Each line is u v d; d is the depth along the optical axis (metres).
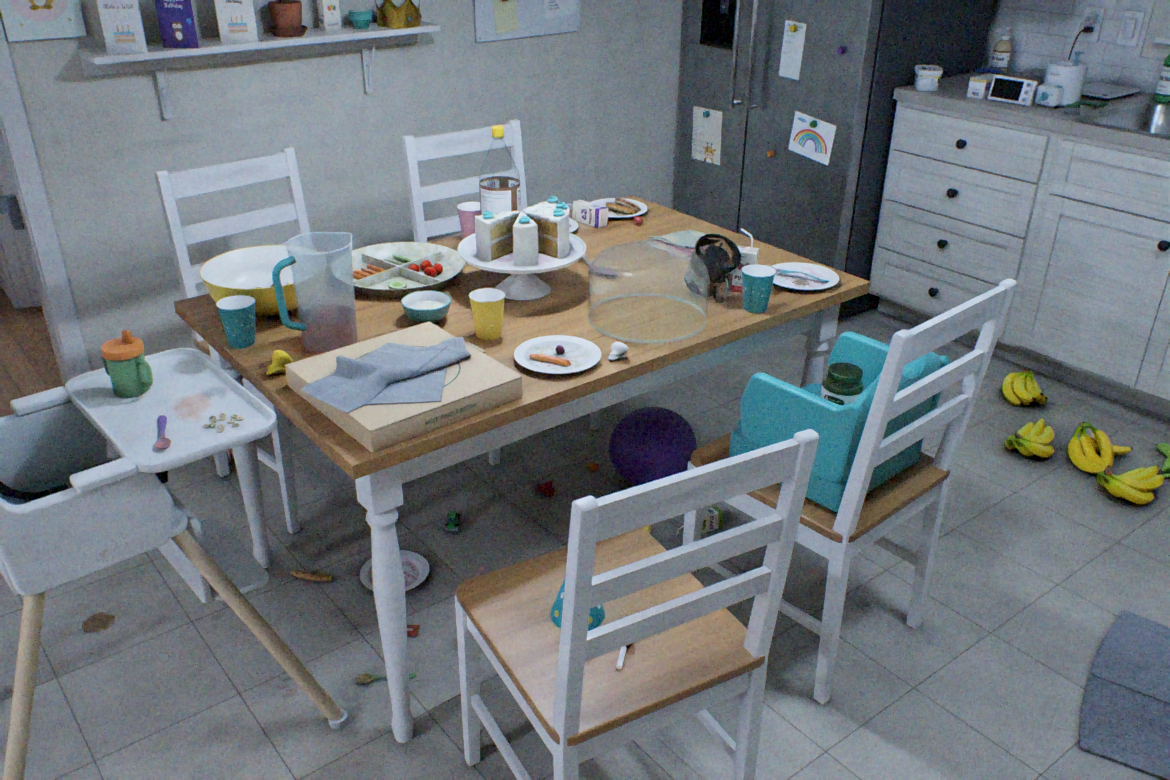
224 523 2.864
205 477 3.073
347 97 3.483
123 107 3.061
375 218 3.724
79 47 2.932
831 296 2.417
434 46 3.612
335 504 2.949
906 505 2.190
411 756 2.132
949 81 3.844
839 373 2.152
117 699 2.274
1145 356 3.306
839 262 3.962
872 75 3.674
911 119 3.731
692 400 3.524
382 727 2.202
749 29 3.959
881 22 3.585
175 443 1.855
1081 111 3.399
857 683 2.328
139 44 2.873
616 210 2.955
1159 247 3.146
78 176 3.056
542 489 2.995
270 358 2.097
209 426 1.901
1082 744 2.167
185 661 2.379
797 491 1.546
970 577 2.672
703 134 4.316
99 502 1.761
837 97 3.723
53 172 3.011
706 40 4.203
